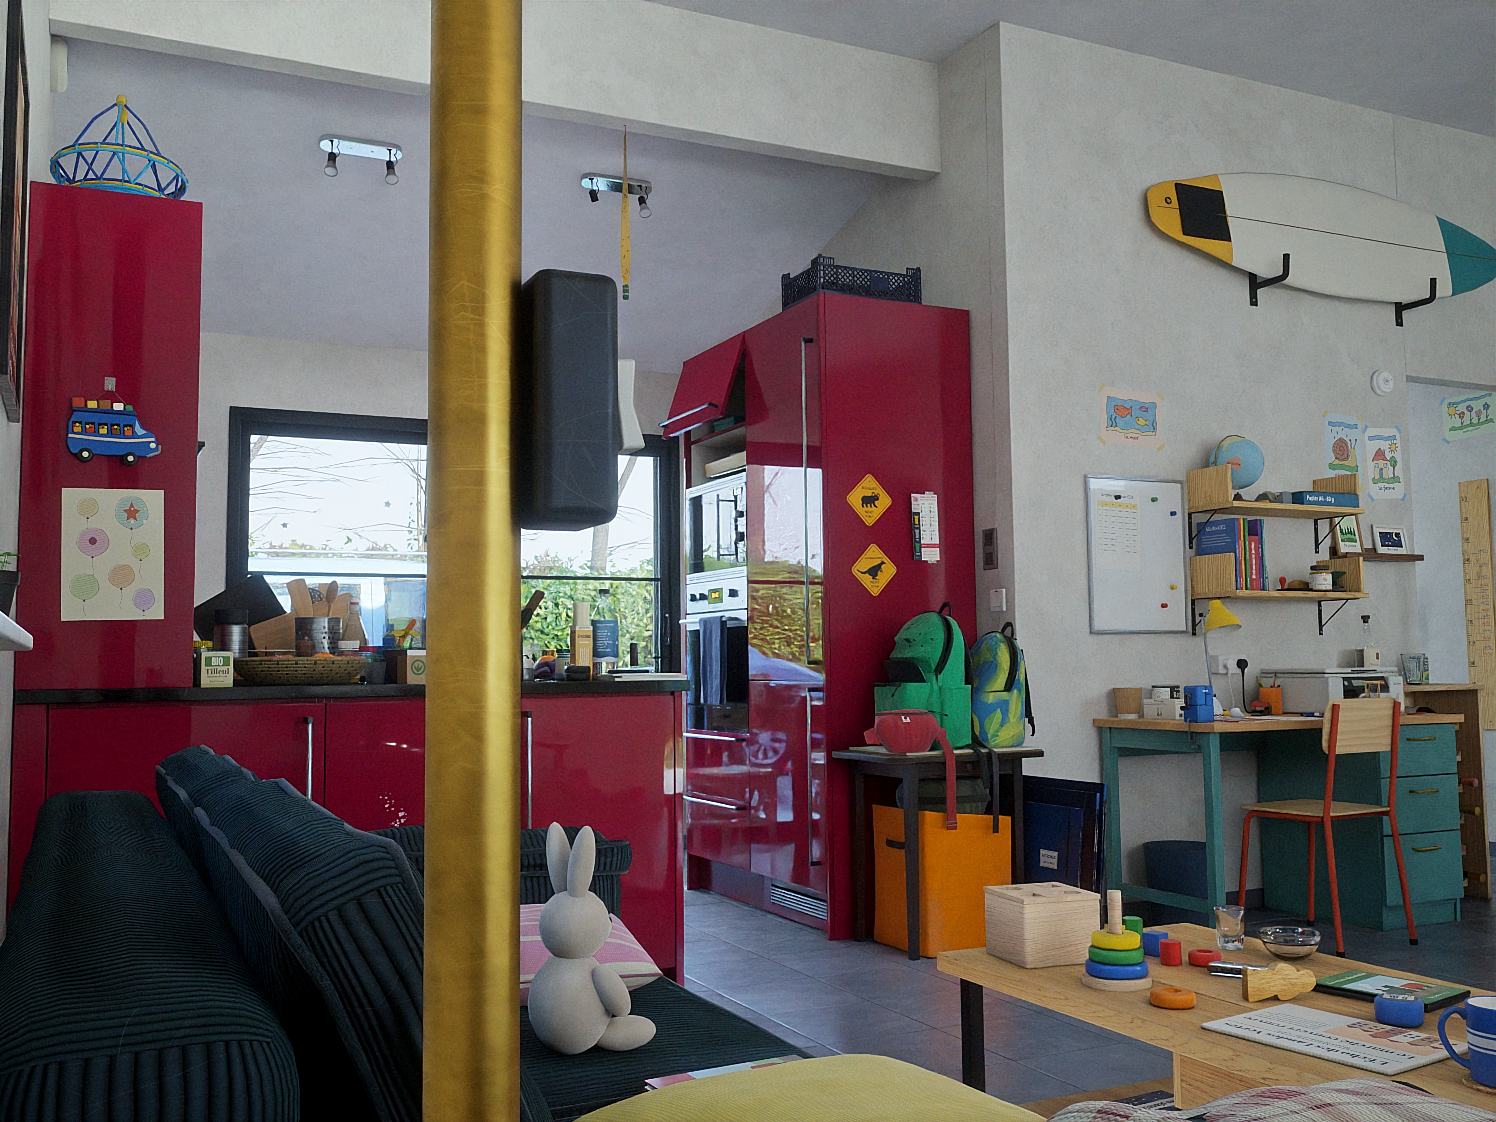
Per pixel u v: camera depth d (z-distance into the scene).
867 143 5.257
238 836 1.087
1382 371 5.777
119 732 3.099
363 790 3.321
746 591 5.381
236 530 6.309
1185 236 5.285
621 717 3.623
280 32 4.327
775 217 5.962
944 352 5.120
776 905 5.204
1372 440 5.764
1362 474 5.724
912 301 5.080
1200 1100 1.988
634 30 4.865
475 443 0.311
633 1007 2.049
